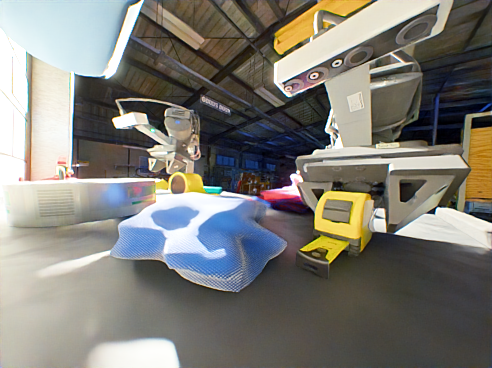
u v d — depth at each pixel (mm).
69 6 213
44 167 713
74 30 249
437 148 102
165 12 2337
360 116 130
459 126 8059
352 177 129
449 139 10411
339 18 122
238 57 4631
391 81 129
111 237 114
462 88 5574
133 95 6115
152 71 5096
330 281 70
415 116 169
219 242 66
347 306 56
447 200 103
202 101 2341
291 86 128
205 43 4343
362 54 97
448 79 5219
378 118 142
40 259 82
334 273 76
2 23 263
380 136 156
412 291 65
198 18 3696
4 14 241
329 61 104
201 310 53
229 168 12702
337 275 75
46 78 704
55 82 723
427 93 6059
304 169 157
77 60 314
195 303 56
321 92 6237
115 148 5049
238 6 3377
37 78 686
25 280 65
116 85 5706
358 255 96
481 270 83
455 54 4024
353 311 54
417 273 78
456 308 57
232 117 8665
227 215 77
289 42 1237
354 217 94
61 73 735
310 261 76
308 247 88
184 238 66
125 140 7778
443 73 4977
